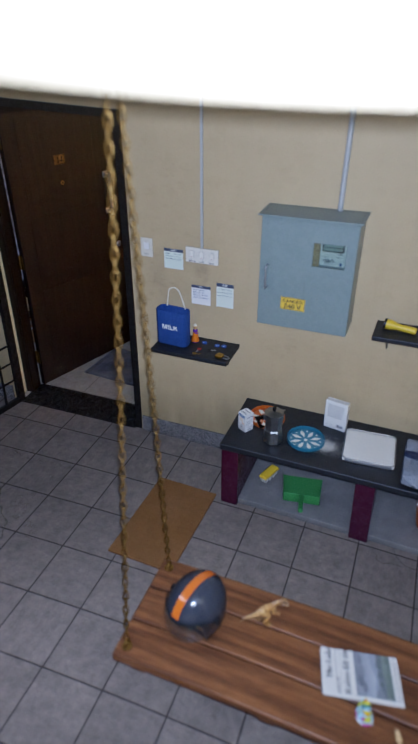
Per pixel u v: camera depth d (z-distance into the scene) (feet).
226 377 12.417
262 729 8.420
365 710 7.002
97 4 1.740
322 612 8.244
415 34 1.507
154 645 7.830
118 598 10.089
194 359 11.506
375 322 10.680
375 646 7.863
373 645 7.874
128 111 10.506
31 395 15.141
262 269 10.318
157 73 1.764
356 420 11.780
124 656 7.715
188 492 12.101
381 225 9.866
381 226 9.874
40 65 1.883
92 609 9.926
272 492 12.001
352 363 11.221
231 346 11.829
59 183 13.902
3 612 9.921
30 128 12.951
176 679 7.494
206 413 13.073
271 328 11.483
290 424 11.671
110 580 10.387
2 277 13.473
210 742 8.284
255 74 1.670
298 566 10.642
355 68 1.581
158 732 8.384
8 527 11.429
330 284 10.009
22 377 15.082
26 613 9.893
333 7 1.540
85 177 14.411
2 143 12.584
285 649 7.796
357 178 9.662
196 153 10.406
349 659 7.677
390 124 9.160
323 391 11.734
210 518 11.573
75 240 14.755
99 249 15.442
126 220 11.514
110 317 16.547
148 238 11.486
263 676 7.506
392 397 11.264
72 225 14.546
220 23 1.646
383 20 1.516
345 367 11.313
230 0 1.614
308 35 1.585
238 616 8.194
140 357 12.994
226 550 10.920
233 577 10.431
